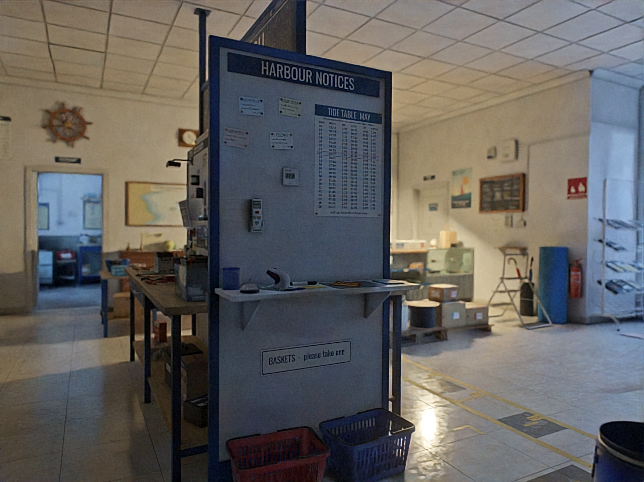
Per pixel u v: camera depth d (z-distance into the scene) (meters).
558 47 5.275
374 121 2.548
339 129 2.444
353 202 2.492
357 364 2.532
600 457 1.658
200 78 4.454
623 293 5.768
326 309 2.433
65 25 4.793
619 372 3.998
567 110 6.278
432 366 4.138
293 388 2.353
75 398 3.297
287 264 2.322
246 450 2.177
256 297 1.934
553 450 2.563
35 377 3.755
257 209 2.216
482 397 3.377
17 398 3.290
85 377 3.763
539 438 2.712
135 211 7.264
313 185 2.381
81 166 6.917
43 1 4.288
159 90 7.022
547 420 2.972
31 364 4.112
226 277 2.143
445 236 7.749
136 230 7.298
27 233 6.602
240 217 2.201
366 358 2.559
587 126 6.029
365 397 2.562
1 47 5.390
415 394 3.426
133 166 7.257
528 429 2.835
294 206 2.333
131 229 7.263
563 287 6.081
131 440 2.650
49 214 9.857
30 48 5.415
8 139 6.482
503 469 2.356
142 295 3.285
